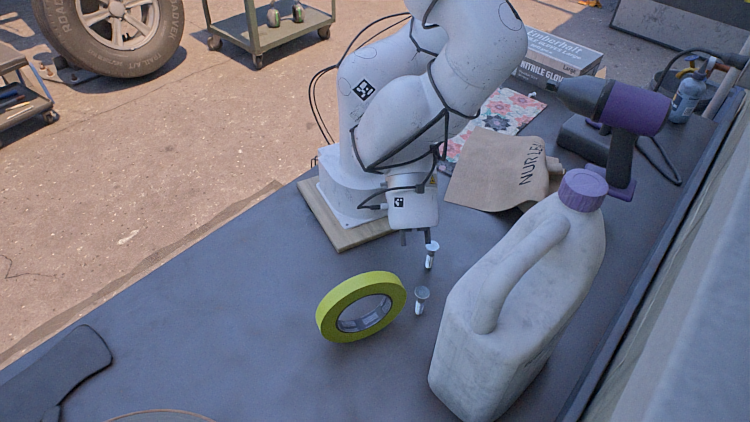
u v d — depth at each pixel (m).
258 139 2.440
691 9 3.194
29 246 1.873
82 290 1.732
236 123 2.537
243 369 0.623
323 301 0.589
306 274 0.740
